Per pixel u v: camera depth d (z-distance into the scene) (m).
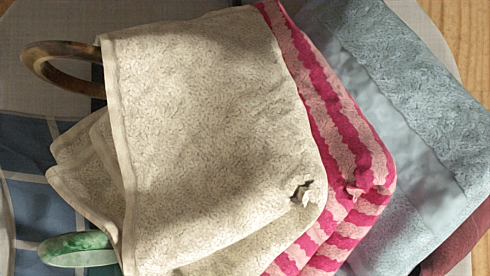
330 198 0.726
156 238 0.730
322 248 0.752
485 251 0.844
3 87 0.832
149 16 0.842
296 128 0.717
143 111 0.740
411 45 0.771
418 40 0.776
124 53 0.734
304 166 0.703
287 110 0.721
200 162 0.733
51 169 0.775
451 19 0.876
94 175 0.779
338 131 0.733
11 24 0.841
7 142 0.822
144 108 0.740
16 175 0.819
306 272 0.756
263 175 0.707
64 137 0.813
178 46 0.744
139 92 0.738
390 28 0.776
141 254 0.731
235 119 0.723
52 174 0.773
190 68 0.740
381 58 0.768
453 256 0.768
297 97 0.732
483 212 0.776
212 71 0.738
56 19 0.841
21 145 0.822
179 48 0.743
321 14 0.795
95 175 0.779
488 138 0.746
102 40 0.736
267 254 0.730
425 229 0.746
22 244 0.811
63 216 0.815
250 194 0.709
